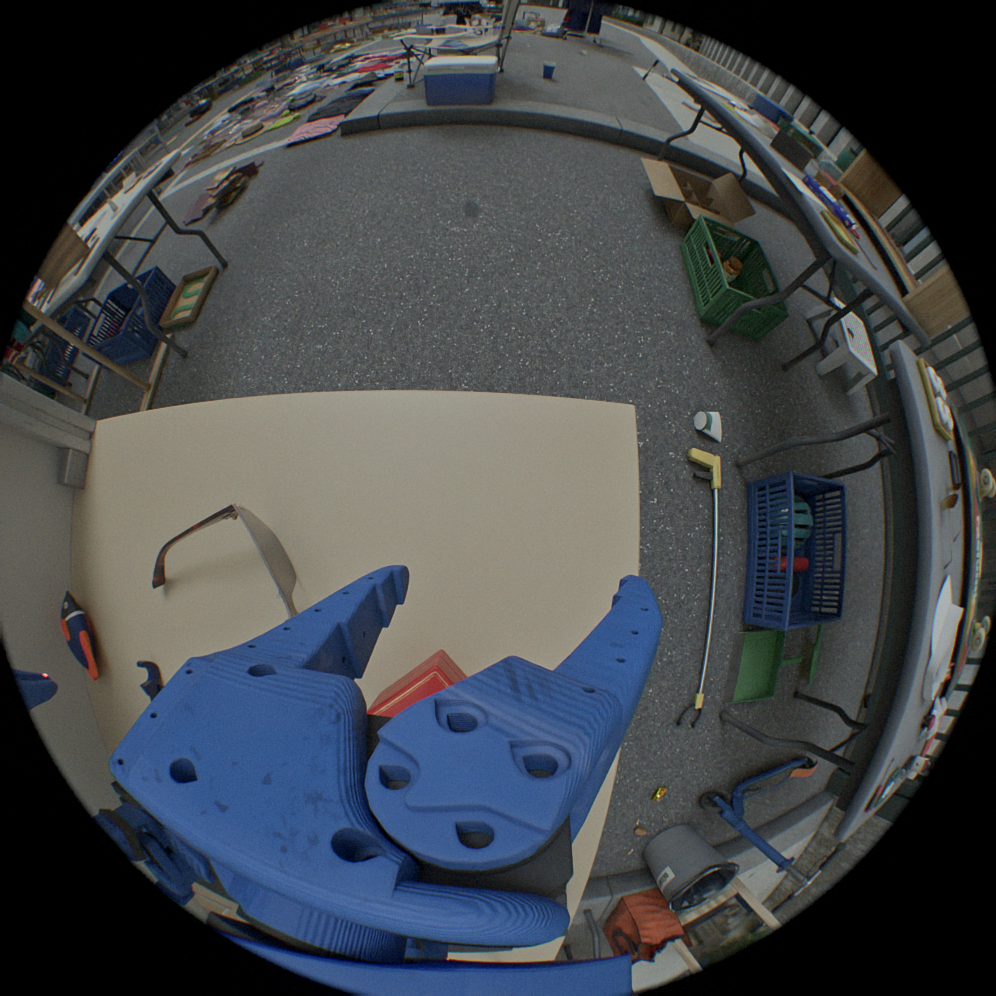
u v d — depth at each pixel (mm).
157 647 215
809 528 910
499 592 238
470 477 246
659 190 1050
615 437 255
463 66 834
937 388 276
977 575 214
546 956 174
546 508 246
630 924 546
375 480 243
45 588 156
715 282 969
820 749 513
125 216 357
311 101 1301
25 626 101
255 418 245
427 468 246
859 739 833
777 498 967
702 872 554
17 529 112
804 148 320
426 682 191
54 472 183
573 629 237
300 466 242
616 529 247
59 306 354
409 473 245
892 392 383
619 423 256
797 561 962
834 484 837
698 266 1053
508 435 251
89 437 231
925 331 369
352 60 1638
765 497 941
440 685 191
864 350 914
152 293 877
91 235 316
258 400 247
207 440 241
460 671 225
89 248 286
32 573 134
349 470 243
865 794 213
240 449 241
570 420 255
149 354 991
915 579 318
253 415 245
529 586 239
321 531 237
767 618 949
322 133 1195
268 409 246
